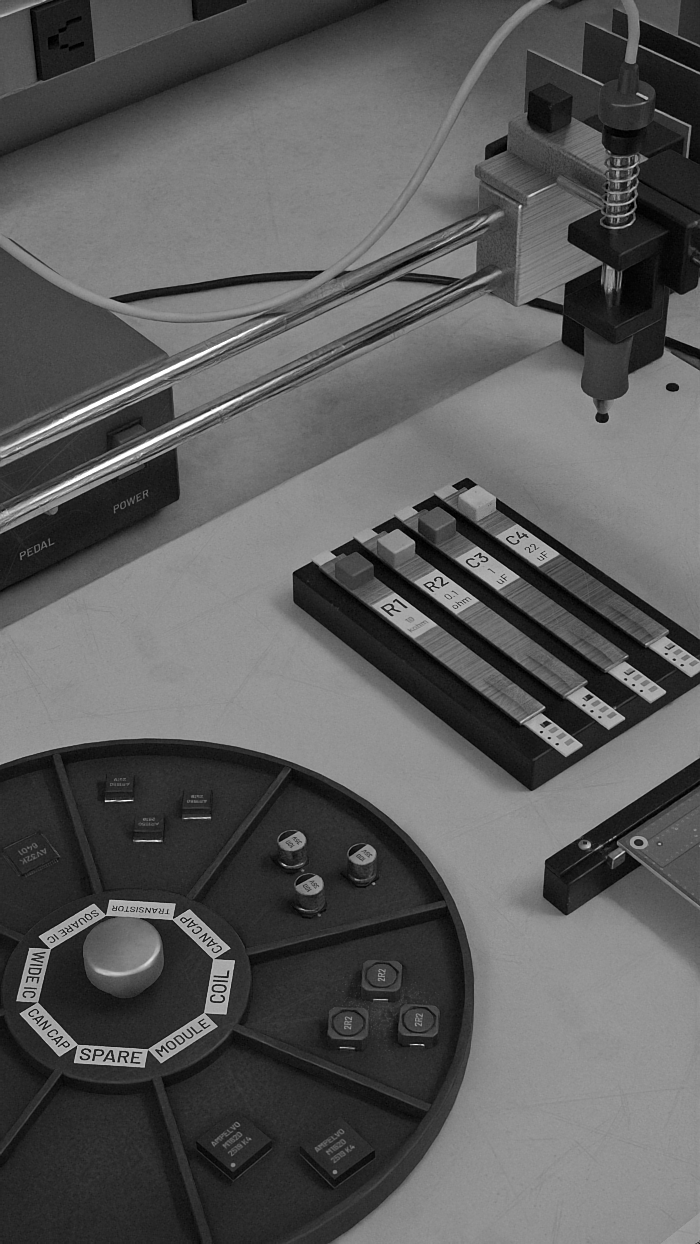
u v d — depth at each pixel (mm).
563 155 901
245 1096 711
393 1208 691
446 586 874
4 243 832
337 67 1254
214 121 1212
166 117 1216
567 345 1022
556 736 816
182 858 785
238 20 1257
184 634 884
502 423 982
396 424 983
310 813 800
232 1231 675
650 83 1091
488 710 828
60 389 895
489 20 1293
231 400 871
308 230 1132
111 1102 710
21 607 924
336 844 789
